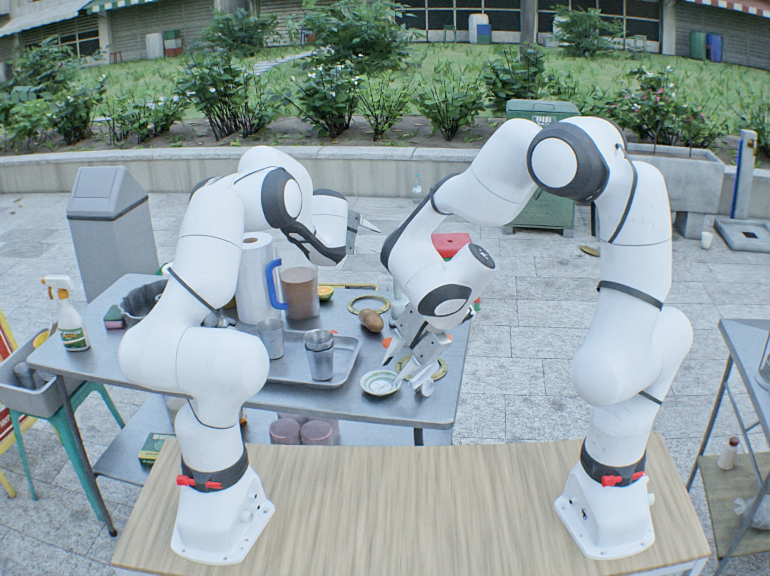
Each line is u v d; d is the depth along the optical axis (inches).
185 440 37.69
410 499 43.13
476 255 44.85
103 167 124.53
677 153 164.73
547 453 46.77
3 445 78.07
